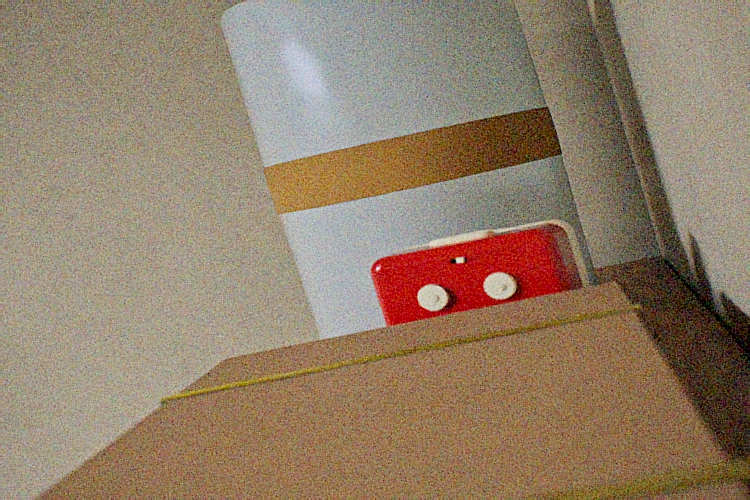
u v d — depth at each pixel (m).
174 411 0.594
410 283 0.784
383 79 0.859
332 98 0.867
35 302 1.304
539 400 0.444
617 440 0.366
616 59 1.034
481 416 0.438
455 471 0.370
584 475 0.337
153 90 1.267
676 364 0.677
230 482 0.419
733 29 0.426
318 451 0.438
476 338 0.613
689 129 0.650
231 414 0.551
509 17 0.911
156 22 1.259
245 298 1.277
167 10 1.257
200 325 1.286
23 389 1.315
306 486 0.391
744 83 0.437
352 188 0.872
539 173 0.897
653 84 0.775
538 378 0.484
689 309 0.849
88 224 1.289
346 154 0.869
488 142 0.872
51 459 1.319
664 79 0.700
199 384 0.666
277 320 1.276
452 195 0.865
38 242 1.297
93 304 1.297
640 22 0.740
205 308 1.283
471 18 0.878
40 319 1.305
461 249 0.771
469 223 0.867
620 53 0.971
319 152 0.879
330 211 0.886
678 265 1.032
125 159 1.277
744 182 0.509
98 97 1.274
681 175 0.770
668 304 0.889
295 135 0.889
